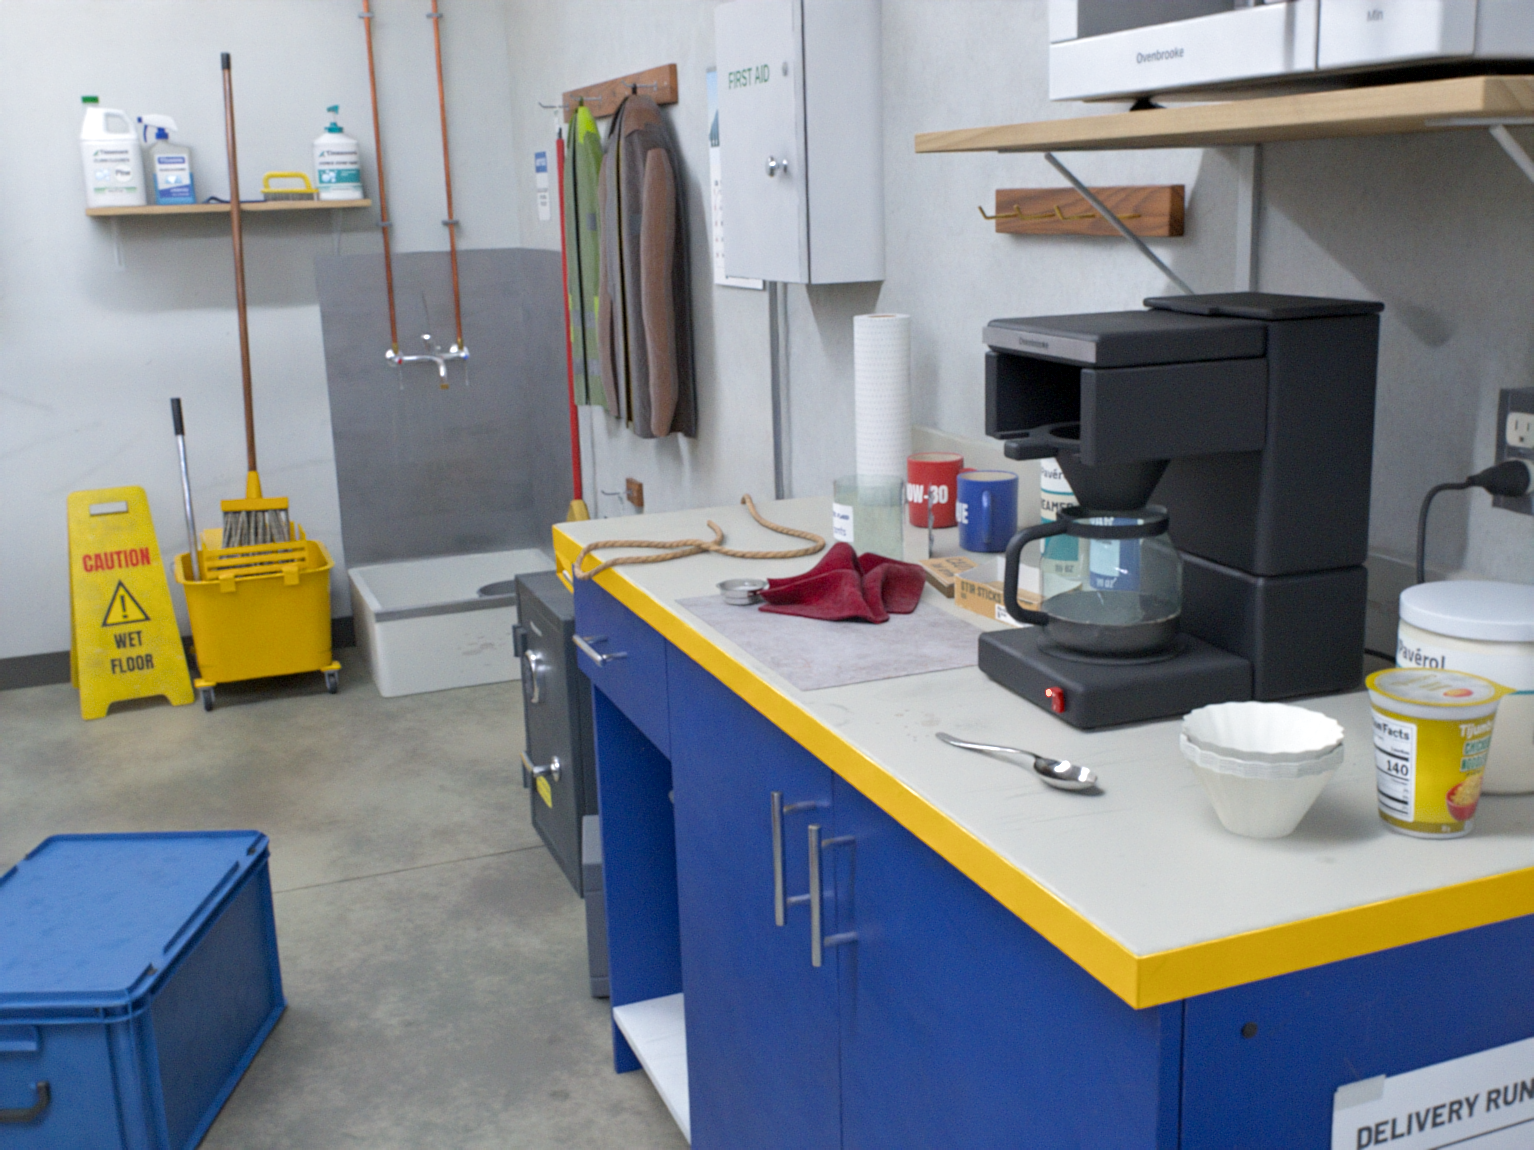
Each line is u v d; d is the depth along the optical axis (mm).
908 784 1295
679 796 1988
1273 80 1175
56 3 4448
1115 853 1146
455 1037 2702
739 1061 1879
